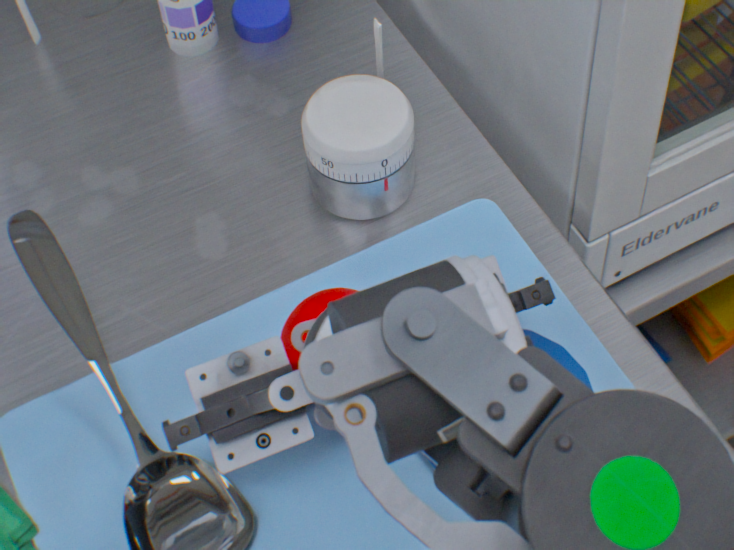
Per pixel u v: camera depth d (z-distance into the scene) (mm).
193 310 636
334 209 667
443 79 862
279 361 509
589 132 687
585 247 756
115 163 702
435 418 373
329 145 630
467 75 818
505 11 723
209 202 682
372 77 659
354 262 649
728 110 763
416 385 368
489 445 347
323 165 641
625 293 819
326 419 488
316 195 673
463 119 719
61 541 553
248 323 625
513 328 377
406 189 670
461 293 368
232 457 500
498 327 365
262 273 651
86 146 710
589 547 336
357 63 750
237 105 729
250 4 765
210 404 493
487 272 386
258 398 489
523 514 338
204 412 491
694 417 352
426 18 844
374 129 631
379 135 631
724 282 1233
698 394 1200
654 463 346
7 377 613
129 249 662
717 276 843
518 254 650
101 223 674
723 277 850
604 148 680
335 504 562
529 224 668
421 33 865
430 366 351
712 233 850
